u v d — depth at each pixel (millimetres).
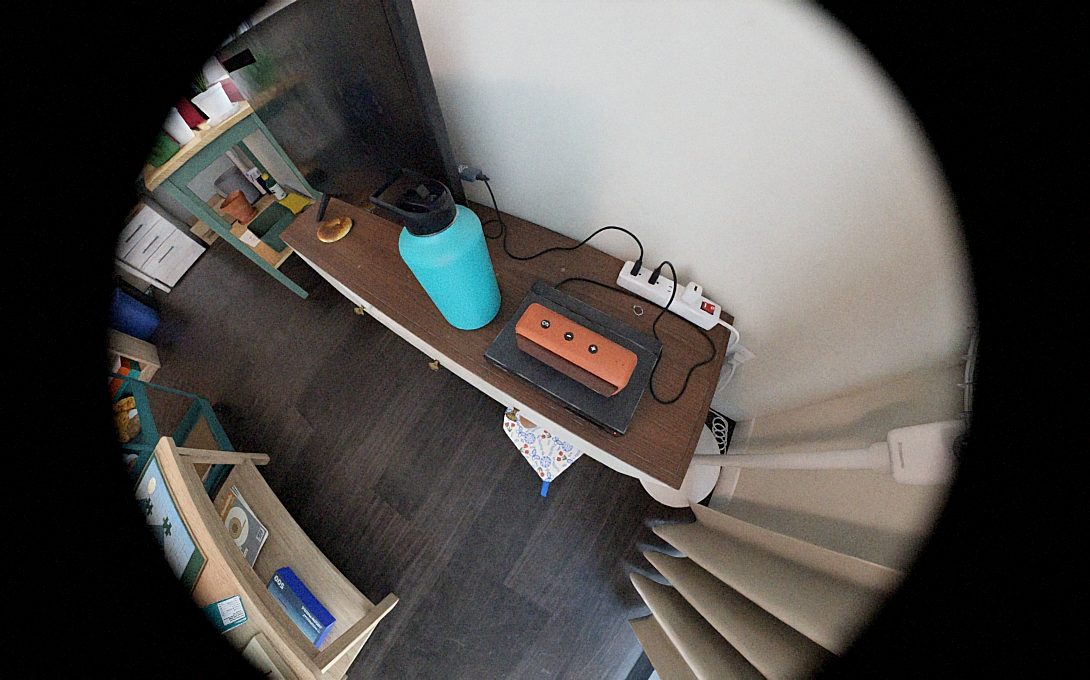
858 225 243
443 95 422
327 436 875
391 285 549
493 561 717
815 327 406
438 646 592
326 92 274
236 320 1112
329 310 1114
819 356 447
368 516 763
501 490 812
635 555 716
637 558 711
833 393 492
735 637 274
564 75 308
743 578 345
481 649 593
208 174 1424
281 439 861
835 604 217
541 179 505
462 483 820
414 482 819
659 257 515
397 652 573
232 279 1247
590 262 563
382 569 691
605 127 351
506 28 275
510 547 736
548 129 400
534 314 374
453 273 337
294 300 1148
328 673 446
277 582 516
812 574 306
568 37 259
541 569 707
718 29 181
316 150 438
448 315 445
